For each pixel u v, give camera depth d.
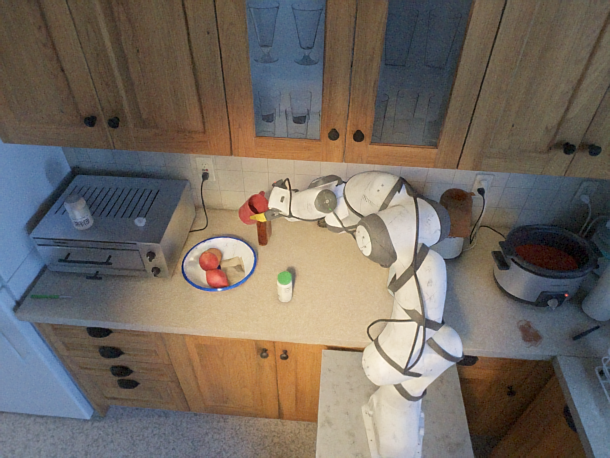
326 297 1.558
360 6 1.022
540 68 1.090
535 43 1.053
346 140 1.272
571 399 1.295
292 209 1.255
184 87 1.196
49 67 1.183
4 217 1.433
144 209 1.594
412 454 1.161
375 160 1.312
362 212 1.038
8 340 1.603
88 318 1.465
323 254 1.720
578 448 1.306
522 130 1.210
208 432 2.074
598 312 1.486
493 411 1.779
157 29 1.093
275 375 1.701
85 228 1.499
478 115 1.188
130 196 1.650
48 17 1.089
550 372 1.547
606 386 1.321
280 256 1.706
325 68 1.130
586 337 1.454
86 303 1.512
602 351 1.414
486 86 1.131
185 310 1.500
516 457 1.723
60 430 2.060
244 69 1.147
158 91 1.209
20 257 1.521
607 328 1.483
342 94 1.175
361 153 1.298
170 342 1.591
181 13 1.068
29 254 1.570
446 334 1.032
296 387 1.767
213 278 1.514
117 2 1.055
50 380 1.803
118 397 1.963
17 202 1.489
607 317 1.490
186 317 1.478
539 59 1.075
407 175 1.722
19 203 1.499
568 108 1.158
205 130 1.284
